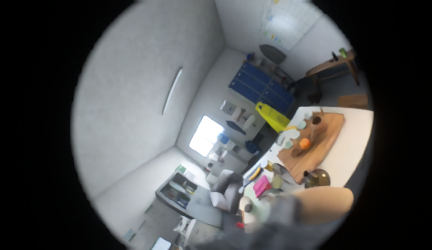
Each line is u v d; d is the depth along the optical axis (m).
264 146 2.072
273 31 0.695
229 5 0.462
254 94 1.782
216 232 0.817
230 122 2.494
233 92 2.075
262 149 2.079
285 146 0.459
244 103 2.298
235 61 2.009
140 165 1.504
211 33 1.128
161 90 1.235
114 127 0.595
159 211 0.961
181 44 0.888
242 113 2.248
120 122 0.688
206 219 1.142
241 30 1.045
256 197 0.439
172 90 1.458
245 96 1.834
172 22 0.442
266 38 0.953
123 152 0.877
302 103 1.315
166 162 2.249
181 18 0.465
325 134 0.216
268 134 2.086
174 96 1.684
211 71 2.212
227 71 2.137
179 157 2.794
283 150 0.484
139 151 1.346
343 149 0.109
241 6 0.433
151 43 0.490
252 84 1.729
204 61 1.740
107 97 0.350
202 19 0.688
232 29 1.108
